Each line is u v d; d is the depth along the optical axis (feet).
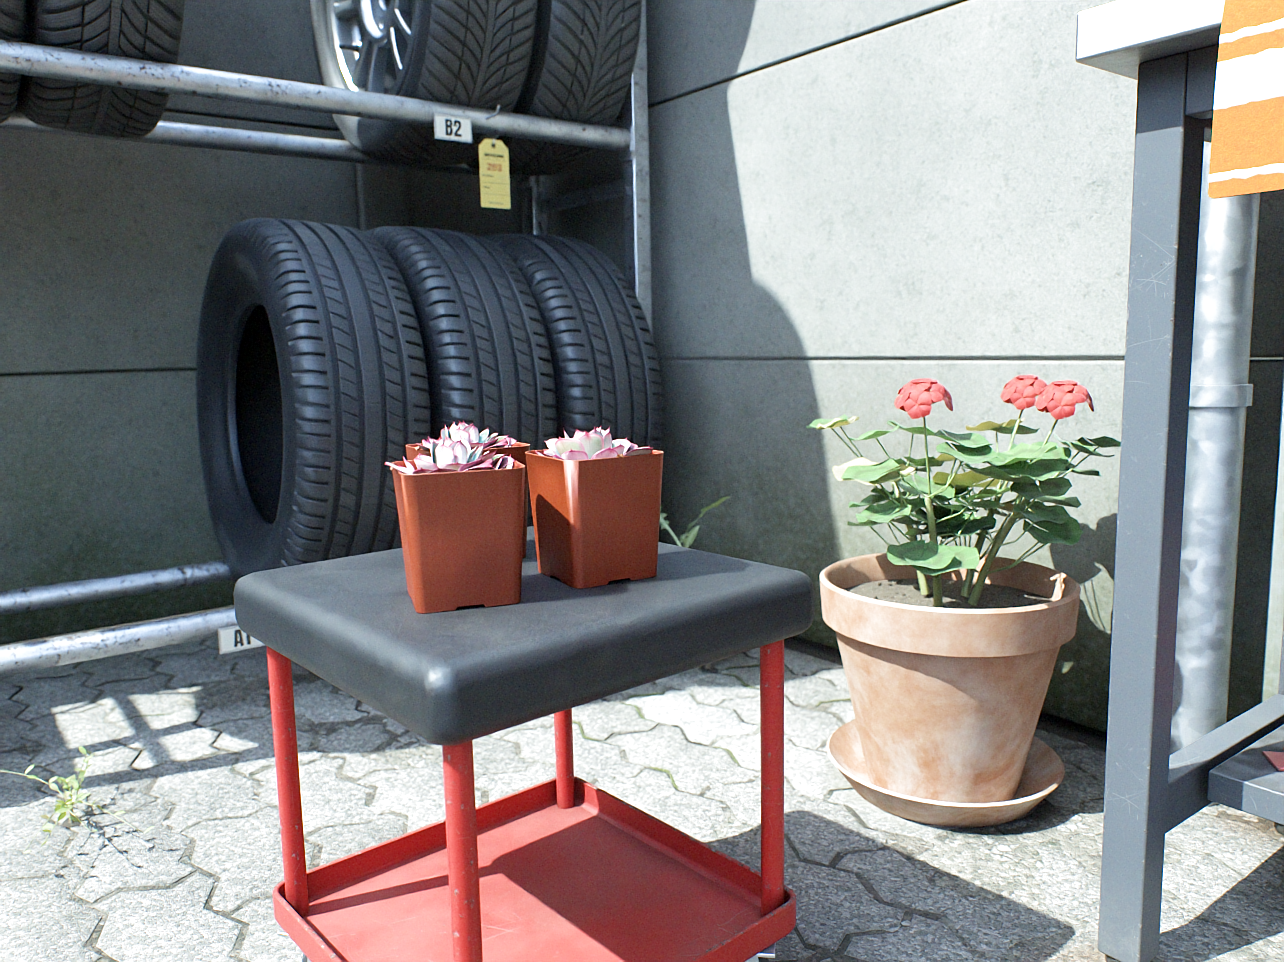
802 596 2.570
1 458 6.328
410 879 3.033
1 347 6.271
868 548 5.696
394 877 3.046
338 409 5.002
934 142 5.072
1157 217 2.638
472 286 5.646
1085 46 2.600
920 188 5.168
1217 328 3.736
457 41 5.480
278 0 7.087
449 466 2.274
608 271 6.362
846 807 4.044
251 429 6.896
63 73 4.507
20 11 4.384
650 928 2.752
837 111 5.561
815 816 3.963
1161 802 2.875
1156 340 2.672
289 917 2.726
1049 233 4.621
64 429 6.528
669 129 6.748
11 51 4.360
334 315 5.060
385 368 5.141
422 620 2.208
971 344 5.015
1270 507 3.981
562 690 2.062
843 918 3.262
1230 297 3.707
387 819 4.022
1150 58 2.603
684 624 2.292
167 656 6.251
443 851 3.197
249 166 7.076
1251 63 2.213
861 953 3.075
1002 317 4.860
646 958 2.618
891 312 5.398
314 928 2.785
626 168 6.538
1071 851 3.658
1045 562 4.805
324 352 4.966
